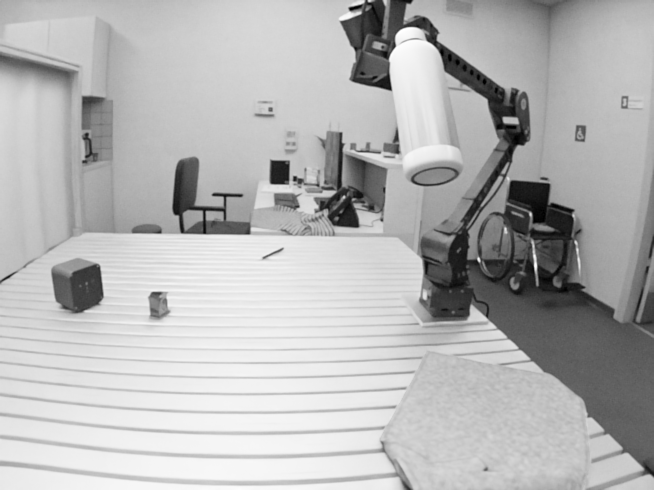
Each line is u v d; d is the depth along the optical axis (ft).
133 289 3.167
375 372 2.272
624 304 8.858
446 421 1.835
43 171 3.790
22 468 1.274
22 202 3.405
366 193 9.328
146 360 2.219
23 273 3.268
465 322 2.885
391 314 3.037
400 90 1.632
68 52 8.719
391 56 1.708
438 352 2.480
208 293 3.209
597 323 8.948
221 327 2.678
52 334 2.319
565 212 10.771
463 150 12.033
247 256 4.188
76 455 1.410
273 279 3.628
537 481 1.322
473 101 11.701
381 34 2.017
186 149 10.868
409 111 1.582
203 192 11.230
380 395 2.058
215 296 3.163
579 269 10.147
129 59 9.995
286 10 10.321
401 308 3.145
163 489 1.338
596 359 7.304
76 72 4.139
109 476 1.366
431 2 10.786
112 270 3.545
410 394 2.050
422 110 1.553
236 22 10.210
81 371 2.023
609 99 9.259
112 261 3.763
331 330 2.742
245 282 3.492
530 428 1.758
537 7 11.208
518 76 11.698
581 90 10.332
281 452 1.619
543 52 11.610
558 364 7.191
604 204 9.712
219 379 2.104
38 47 8.524
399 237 6.257
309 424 1.811
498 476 1.359
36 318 2.503
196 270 3.696
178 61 10.238
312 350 2.473
